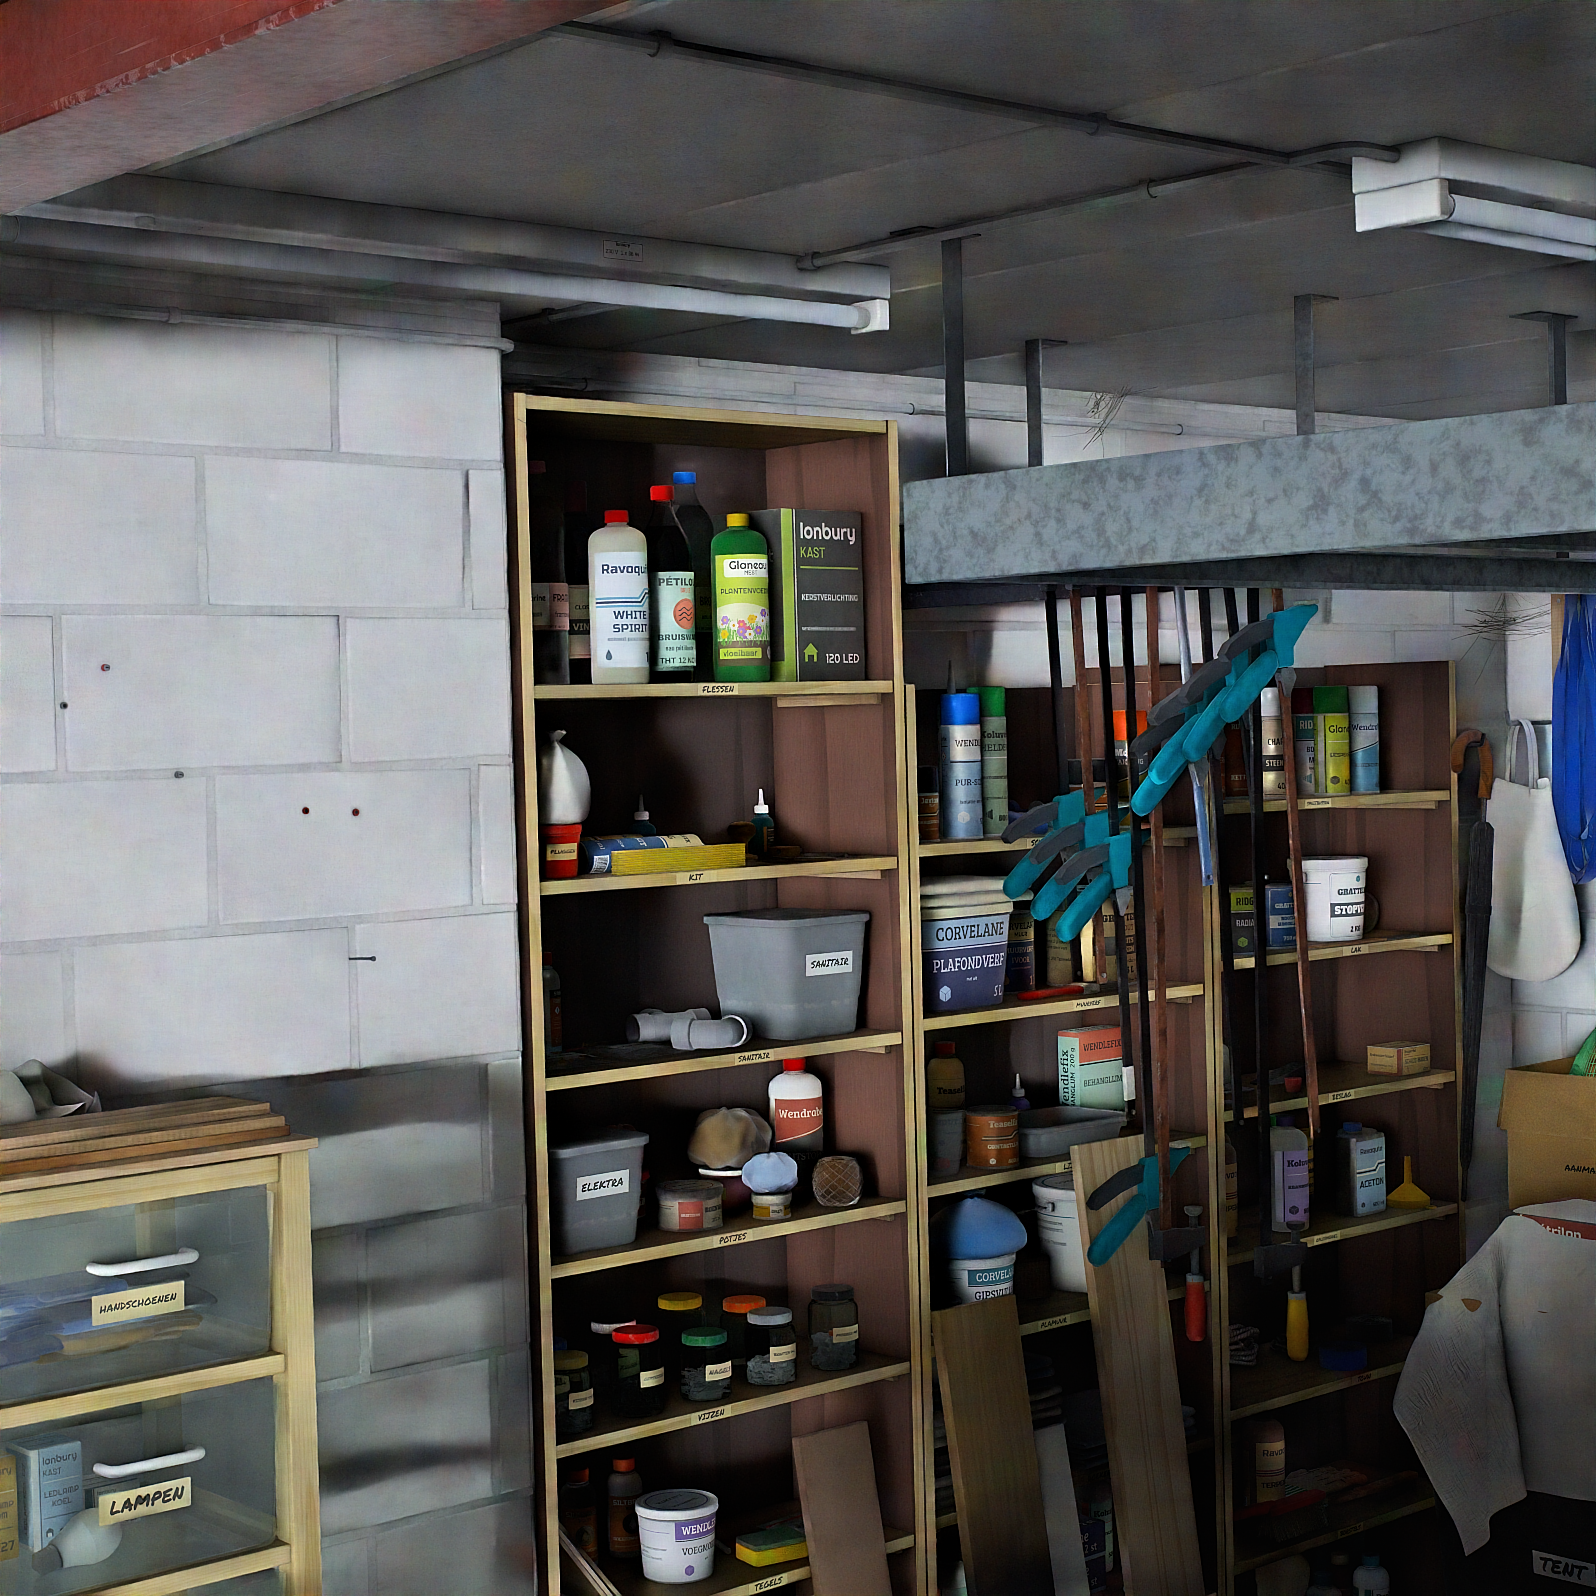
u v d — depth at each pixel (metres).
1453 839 5.205
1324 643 5.423
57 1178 2.923
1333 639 5.442
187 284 3.432
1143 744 3.884
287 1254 3.118
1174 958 4.778
